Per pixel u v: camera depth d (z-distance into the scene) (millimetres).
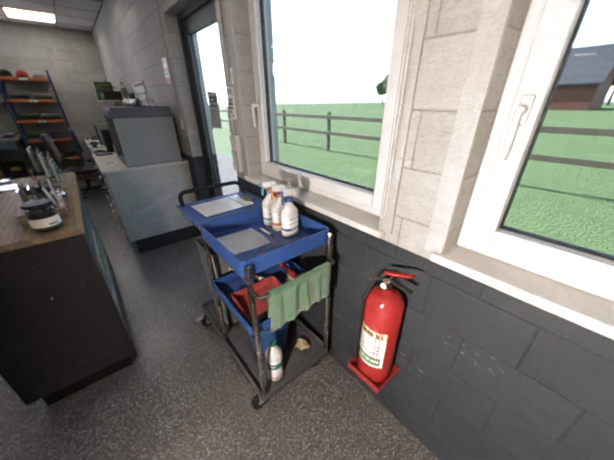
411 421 1273
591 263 668
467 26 661
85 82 5399
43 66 4977
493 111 733
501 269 804
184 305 2116
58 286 1248
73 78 5274
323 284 1205
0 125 4903
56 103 5248
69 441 1280
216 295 1461
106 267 1833
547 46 616
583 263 680
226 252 1050
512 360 819
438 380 1069
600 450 713
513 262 819
